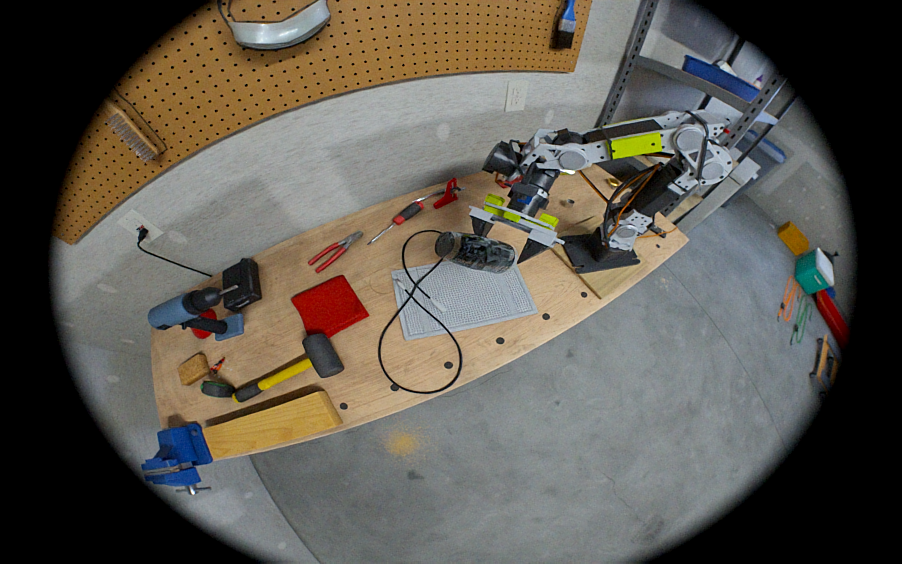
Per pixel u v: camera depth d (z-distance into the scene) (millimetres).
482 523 732
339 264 598
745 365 1066
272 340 486
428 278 570
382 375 454
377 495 829
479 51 390
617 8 311
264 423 348
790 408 751
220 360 440
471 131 646
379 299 546
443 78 451
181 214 399
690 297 1414
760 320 1242
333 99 394
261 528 488
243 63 220
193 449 289
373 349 484
